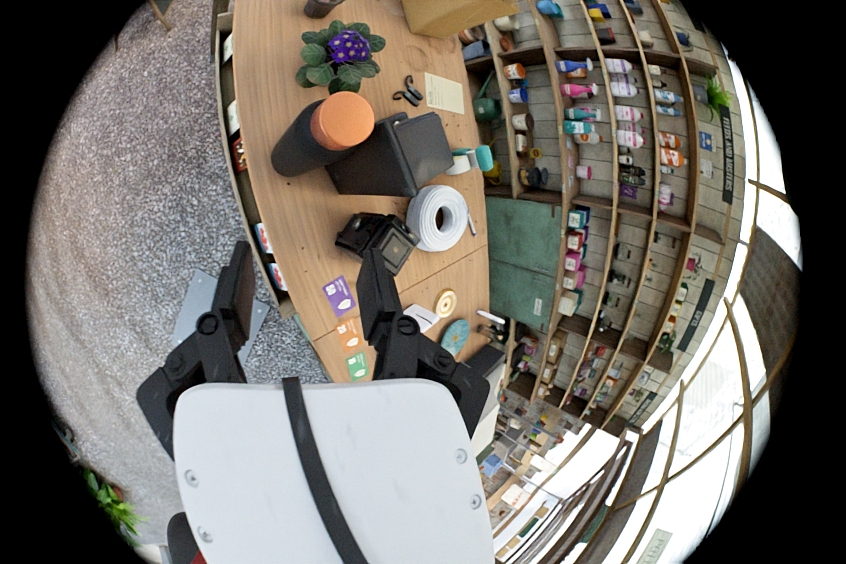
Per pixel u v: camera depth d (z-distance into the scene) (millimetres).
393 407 71
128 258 636
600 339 1676
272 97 315
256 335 1248
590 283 1808
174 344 897
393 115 475
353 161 348
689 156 703
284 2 211
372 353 649
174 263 851
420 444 64
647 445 1312
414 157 313
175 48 368
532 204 1565
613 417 1745
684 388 1071
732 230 564
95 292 479
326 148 223
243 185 508
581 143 1301
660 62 458
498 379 901
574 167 1387
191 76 550
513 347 2440
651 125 848
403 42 418
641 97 790
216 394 52
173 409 52
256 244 579
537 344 2517
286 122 353
